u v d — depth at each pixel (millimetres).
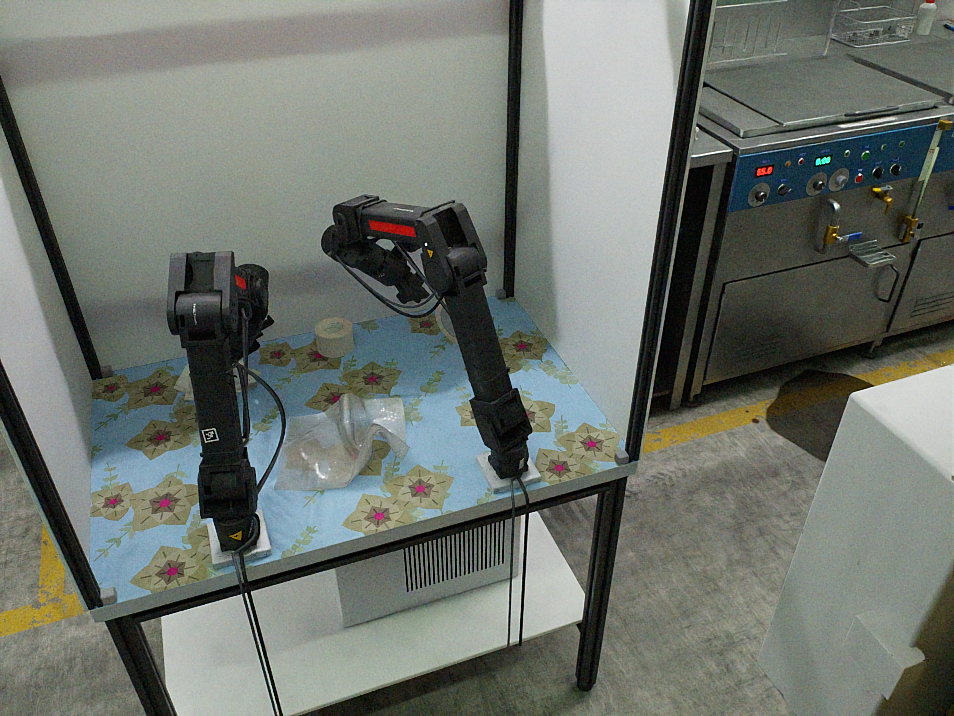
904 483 568
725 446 2556
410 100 1557
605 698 1870
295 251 1650
